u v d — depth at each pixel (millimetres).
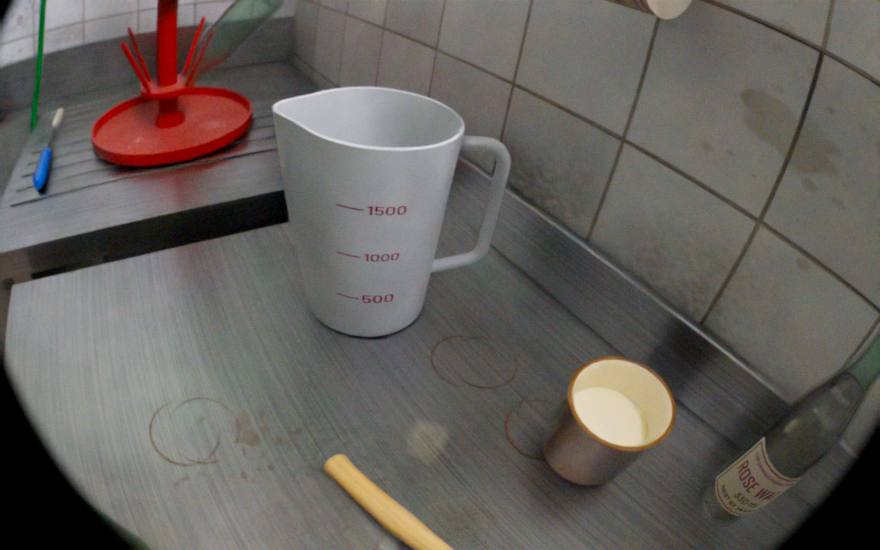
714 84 305
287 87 868
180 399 271
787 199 269
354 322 368
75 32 644
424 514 241
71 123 587
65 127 565
